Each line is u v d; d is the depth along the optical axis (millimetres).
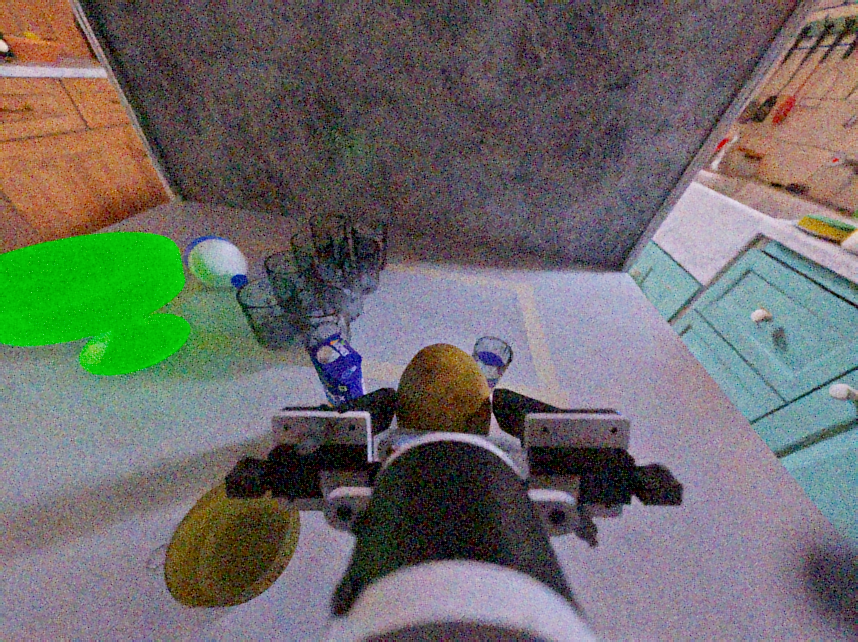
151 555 265
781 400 695
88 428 340
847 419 584
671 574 301
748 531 342
